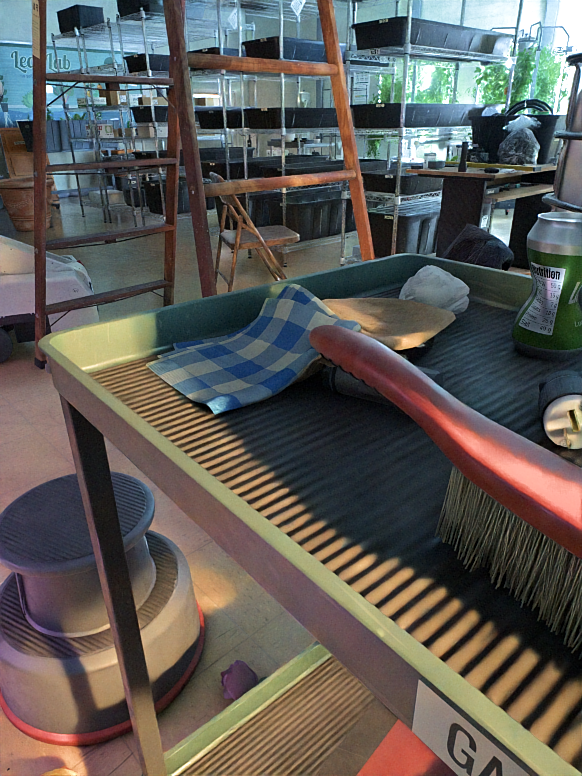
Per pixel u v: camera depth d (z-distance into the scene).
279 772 0.771
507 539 0.245
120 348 0.508
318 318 0.485
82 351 0.485
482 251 2.525
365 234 1.804
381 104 3.211
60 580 0.937
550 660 0.223
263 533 0.236
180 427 0.398
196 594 1.303
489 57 3.533
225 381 0.457
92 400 0.388
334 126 4.194
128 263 4.404
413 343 0.443
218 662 1.138
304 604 0.234
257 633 1.201
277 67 1.482
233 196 2.770
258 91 9.893
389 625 0.193
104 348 0.497
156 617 1.013
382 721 0.828
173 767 0.768
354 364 0.319
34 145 1.973
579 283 0.456
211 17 9.169
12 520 0.992
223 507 0.257
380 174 3.513
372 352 0.315
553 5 6.121
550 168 3.029
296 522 0.302
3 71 7.429
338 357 0.332
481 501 0.266
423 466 0.349
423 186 3.579
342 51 4.016
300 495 0.324
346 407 0.422
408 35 2.982
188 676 1.085
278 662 1.136
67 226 6.048
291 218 4.244
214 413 0.407
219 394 0.429
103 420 0.382
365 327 0.493
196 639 1.134
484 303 0.659
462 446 0.254
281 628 1.212
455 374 0.474
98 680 0.942
